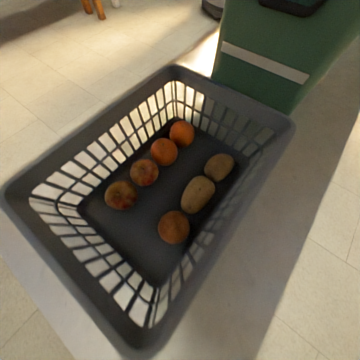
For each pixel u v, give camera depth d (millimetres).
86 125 286
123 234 363
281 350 445
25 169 248
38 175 263
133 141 479
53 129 778
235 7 367
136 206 391
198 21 1240
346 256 545
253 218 383
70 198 403
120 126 343
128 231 366
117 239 359
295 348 446
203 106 394
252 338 291
